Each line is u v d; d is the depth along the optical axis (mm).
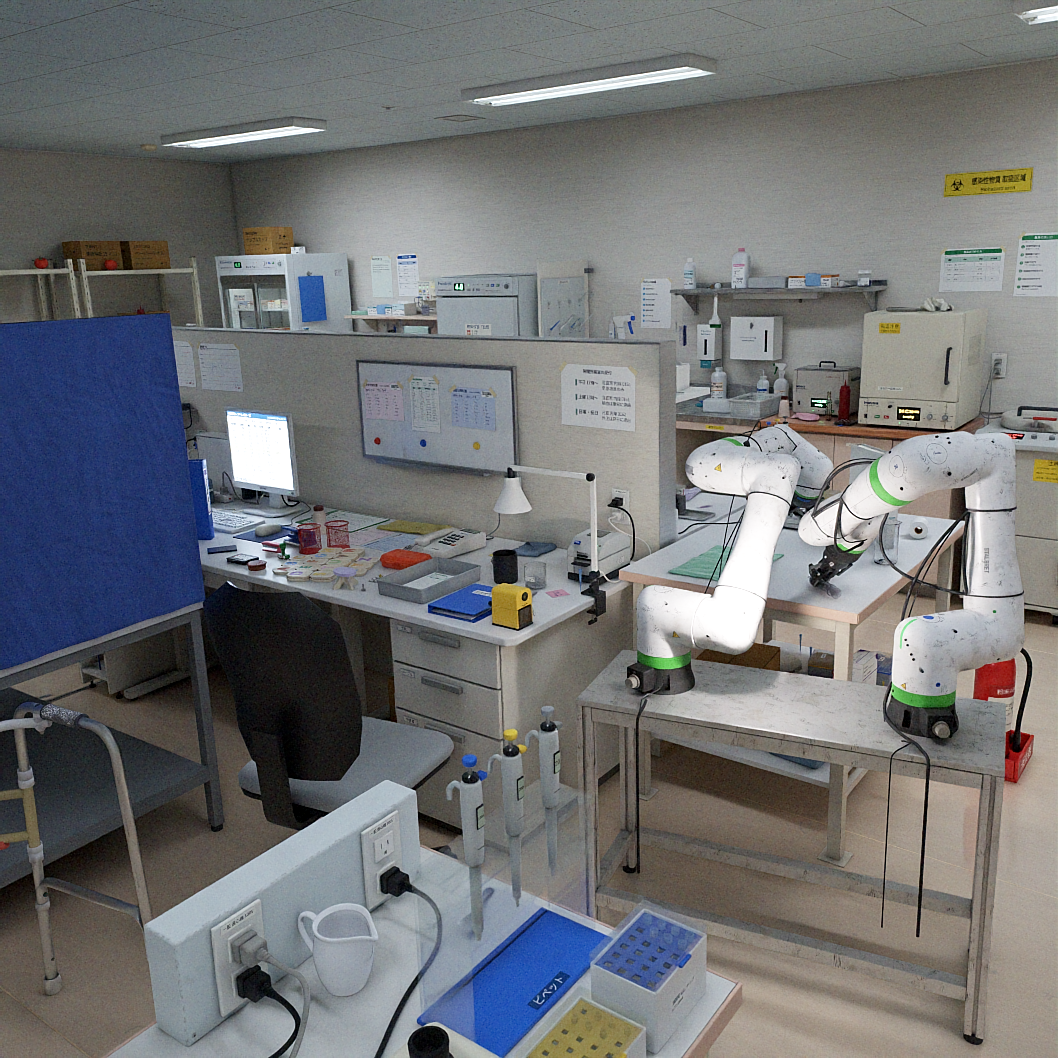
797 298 5538
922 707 2232
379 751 2701
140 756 3213
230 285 7516
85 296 6895
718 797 3292
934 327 4735
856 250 5388
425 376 3809
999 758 2136
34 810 2379
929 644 2196
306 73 4415
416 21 3515
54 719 2210
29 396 2519
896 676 2267
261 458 4174
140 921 2249
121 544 2777
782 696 2457
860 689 2483
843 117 5281
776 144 5519
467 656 2877
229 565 3518
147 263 7367
